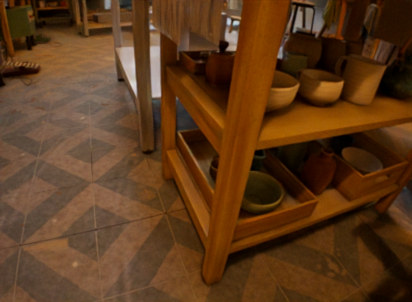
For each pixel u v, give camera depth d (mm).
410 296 590
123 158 1002
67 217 737
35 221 710
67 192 822
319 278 639
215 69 517
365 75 501
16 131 1102
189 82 556
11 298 518
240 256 683
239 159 372
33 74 1751
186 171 749
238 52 302
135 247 678
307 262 679
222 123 407
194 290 594
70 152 1005
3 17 1916
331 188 738
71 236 684
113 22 1479
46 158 959
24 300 521
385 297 593
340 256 699
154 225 745
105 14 3011
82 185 856
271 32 269
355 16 812
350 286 621
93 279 590
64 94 1477
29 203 764
